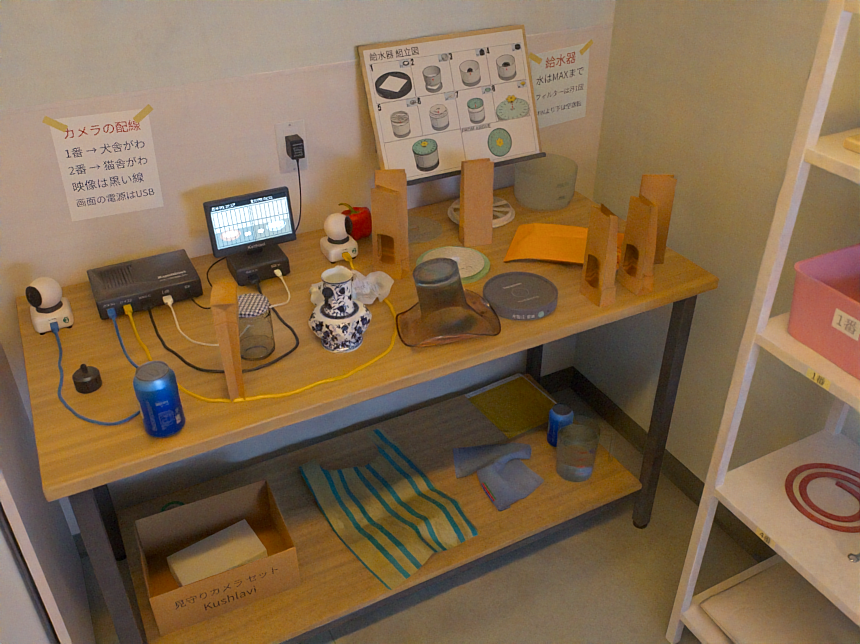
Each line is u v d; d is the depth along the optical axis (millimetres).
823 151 1189
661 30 1922
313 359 1500
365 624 1935
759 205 1791
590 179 2300
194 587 1696
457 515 1979
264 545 1934
